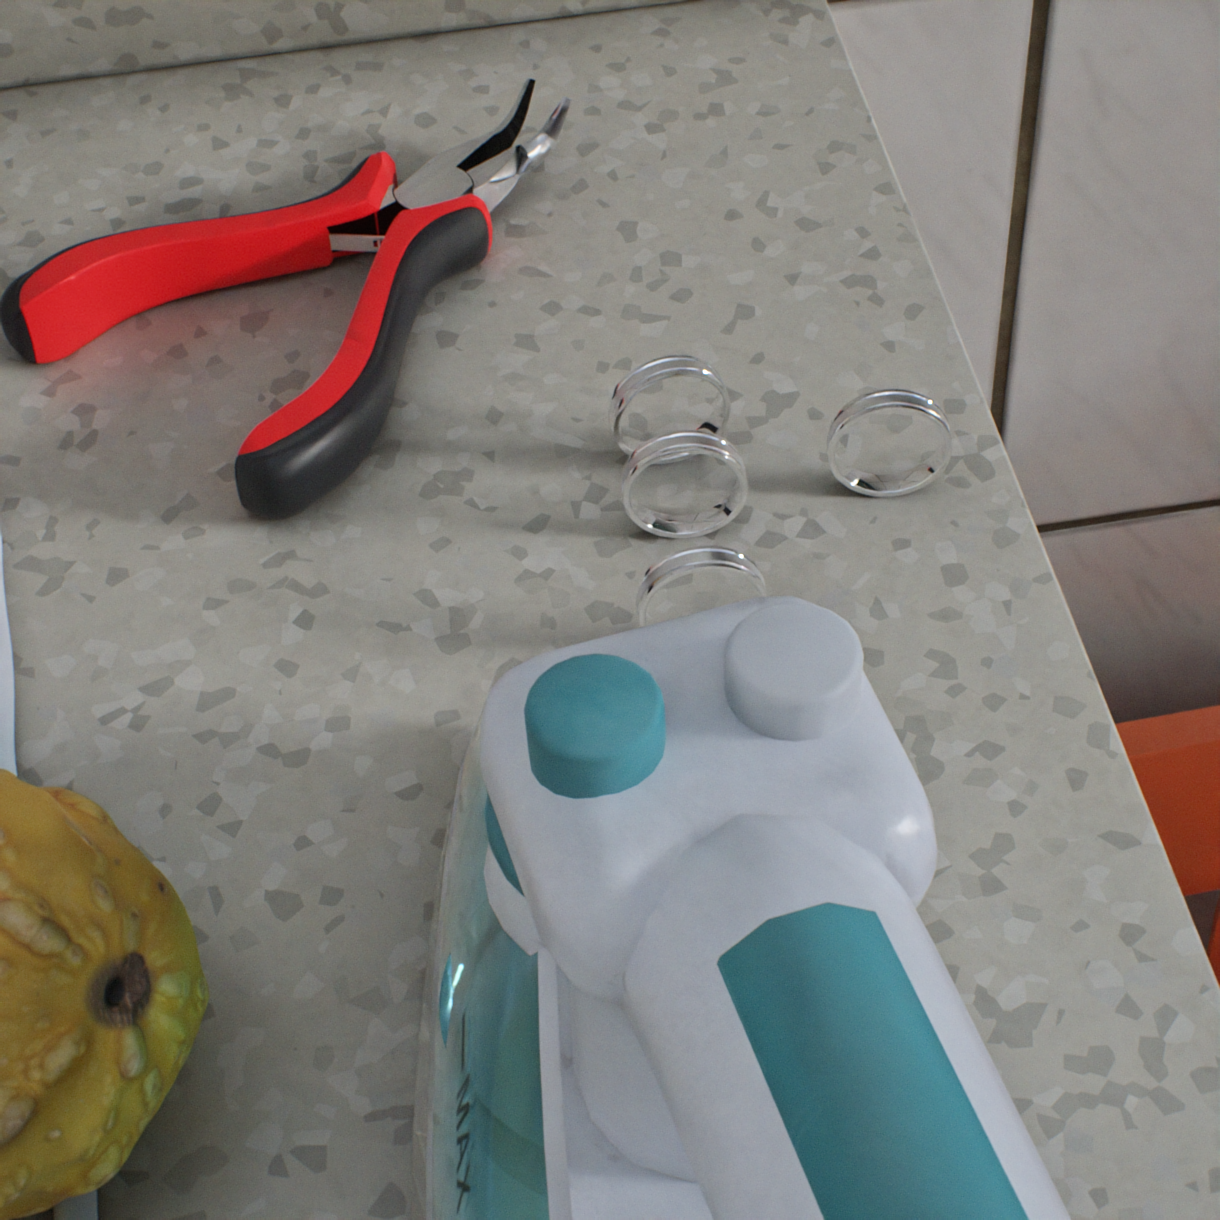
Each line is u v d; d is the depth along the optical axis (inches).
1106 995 14.84
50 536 17.84
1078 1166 14.06
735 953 8.57
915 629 16.93
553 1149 11.04
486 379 18.85
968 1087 8.23
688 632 9.81
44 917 12.52
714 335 19.10
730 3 22.22
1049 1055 14.57
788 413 18.47
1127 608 30.97
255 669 16.89
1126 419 28.38
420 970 15.14
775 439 18.28
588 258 19.80
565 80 21.49
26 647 17.10
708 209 20.18
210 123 21.24
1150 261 26.57
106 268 18.98
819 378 18.72
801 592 17.20
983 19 23.77
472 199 19.39
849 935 8.50
